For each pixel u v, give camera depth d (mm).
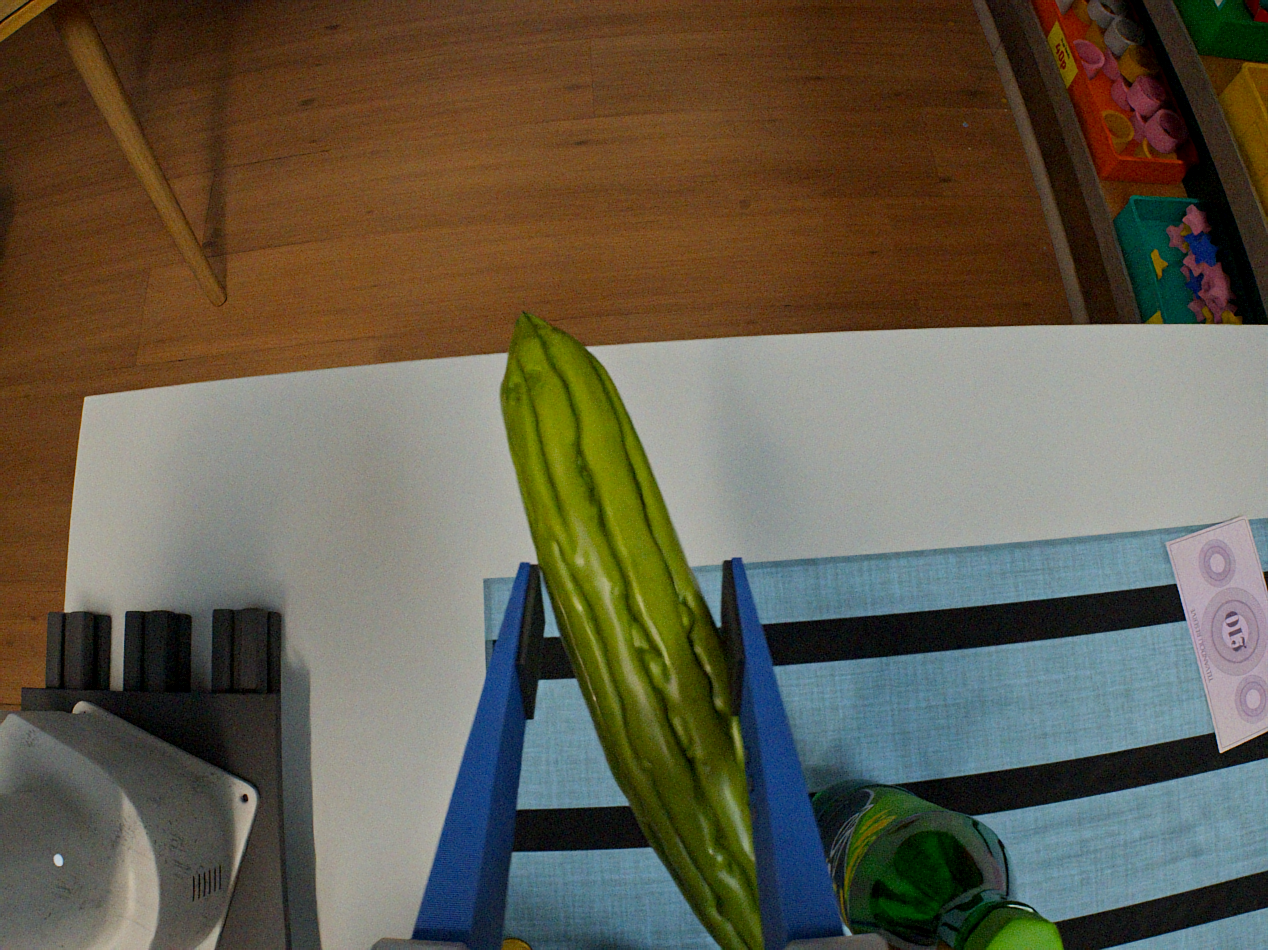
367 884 414
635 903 406
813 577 444
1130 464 450
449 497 465
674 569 189
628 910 405
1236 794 398
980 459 456
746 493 458
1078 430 457
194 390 490
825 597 441
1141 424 456
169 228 1121
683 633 181
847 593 440
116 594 460
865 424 464
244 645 419
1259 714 406
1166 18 631
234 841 383
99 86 875
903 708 424
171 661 425
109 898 304
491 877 132
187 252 1172
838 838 311
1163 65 825
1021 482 451
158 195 1061
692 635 185
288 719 438
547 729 431
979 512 448
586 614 186
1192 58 608
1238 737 404
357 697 440
